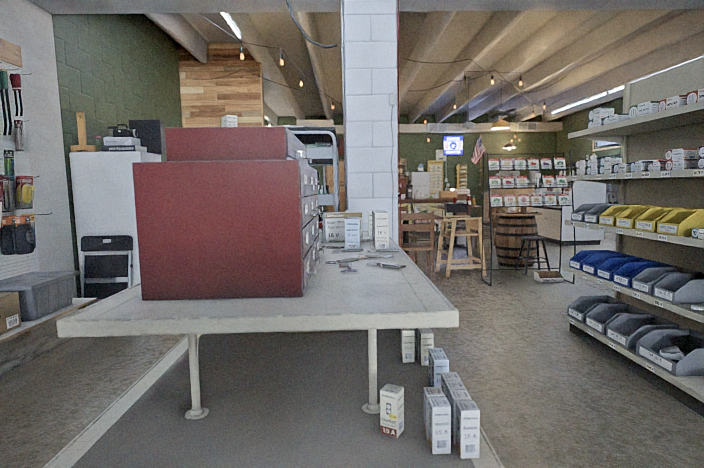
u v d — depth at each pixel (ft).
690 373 7.122
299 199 3.286
